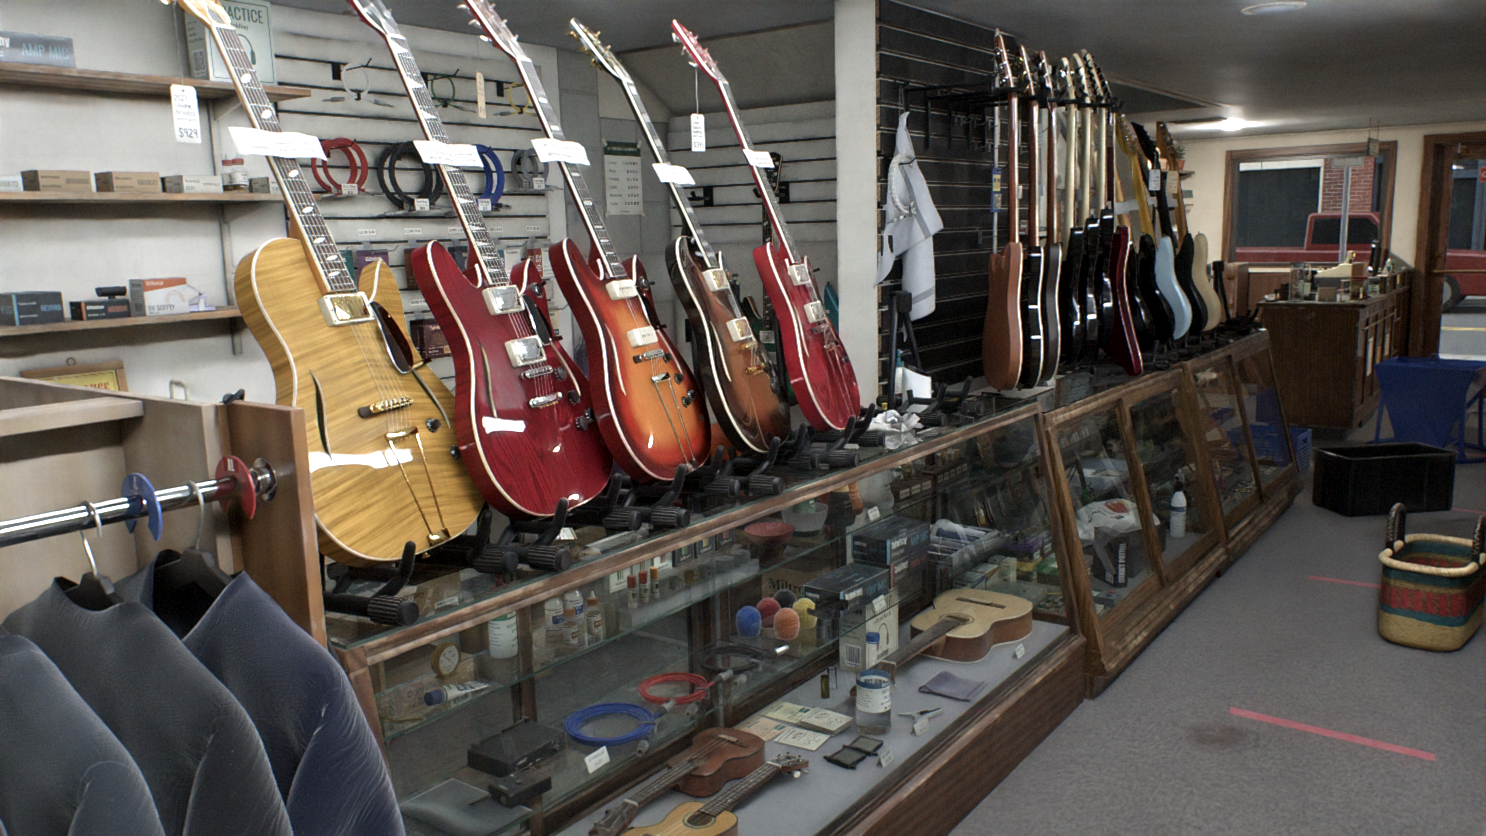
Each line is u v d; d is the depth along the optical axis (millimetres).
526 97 3959
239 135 1641
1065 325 3662
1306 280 8503
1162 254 4700
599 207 4323
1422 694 3546
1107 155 4104
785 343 2581
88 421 1314
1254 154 9604
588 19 3554
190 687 1024
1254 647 3970
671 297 4708
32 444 1328
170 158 3003
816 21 3788
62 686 981
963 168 3808
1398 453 5919
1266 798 2942
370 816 1110
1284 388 7646
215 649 1160
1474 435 7566
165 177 2853
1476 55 4975
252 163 3188
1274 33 4211
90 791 922
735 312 2506
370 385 1714
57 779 928
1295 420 7636
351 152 3372
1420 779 3017
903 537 3173
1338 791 2967
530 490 1867
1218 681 3689
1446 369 6708
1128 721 3414
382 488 1667
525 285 2045
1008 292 3268
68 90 2790
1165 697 3578
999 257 3361
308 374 1624
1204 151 9848
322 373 1646
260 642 1127
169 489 1187
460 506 1819
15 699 974
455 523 1796
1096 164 4258
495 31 2186
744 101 4374
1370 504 5628
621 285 2193
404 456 1727
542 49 4027
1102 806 2925
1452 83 6059
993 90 3275
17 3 2685
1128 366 4074
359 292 1749
